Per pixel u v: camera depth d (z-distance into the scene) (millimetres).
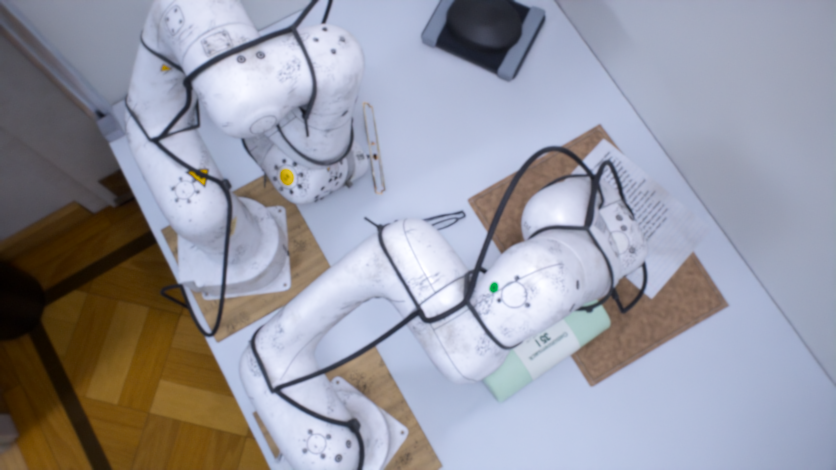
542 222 708
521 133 1098
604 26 1062
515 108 1110
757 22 769
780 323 1015
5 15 823
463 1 1116
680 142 1034
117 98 1113
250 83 620
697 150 1004
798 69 750
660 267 1034
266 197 1066
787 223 902
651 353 1005
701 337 1011
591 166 1077
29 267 1833
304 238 1048
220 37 630
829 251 855
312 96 661
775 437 973
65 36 942
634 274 1031
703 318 1014
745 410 983
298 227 1053
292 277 1032
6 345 1779
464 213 1037
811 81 742
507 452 972
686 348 1007
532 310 595
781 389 990
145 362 1764
